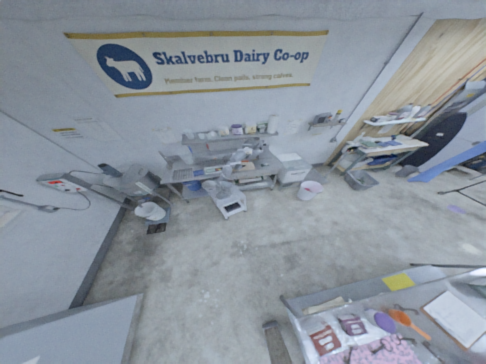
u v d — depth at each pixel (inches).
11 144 51.71
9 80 44.81
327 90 67.34
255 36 46.02
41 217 54.50
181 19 40.41
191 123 69.41
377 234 79.90
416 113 87.14
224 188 61.98
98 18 37.64
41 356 28.64
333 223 85.83
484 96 83.18
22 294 45.40
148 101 57.38
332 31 48.78
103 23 38.54
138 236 82.65
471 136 90.88
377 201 97.76
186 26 41.70
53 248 55.57
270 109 70.64
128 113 60.00
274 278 65.25
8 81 44.97
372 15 46.86
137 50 43.89
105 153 75.53
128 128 65.77
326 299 52.46
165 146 78.77
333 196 102.24
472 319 32.52
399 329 31.73
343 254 72.34
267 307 57.74
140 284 64.81
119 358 42.87
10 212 48.32
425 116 96.96
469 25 54.68
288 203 98.42
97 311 40.41
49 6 34.69
